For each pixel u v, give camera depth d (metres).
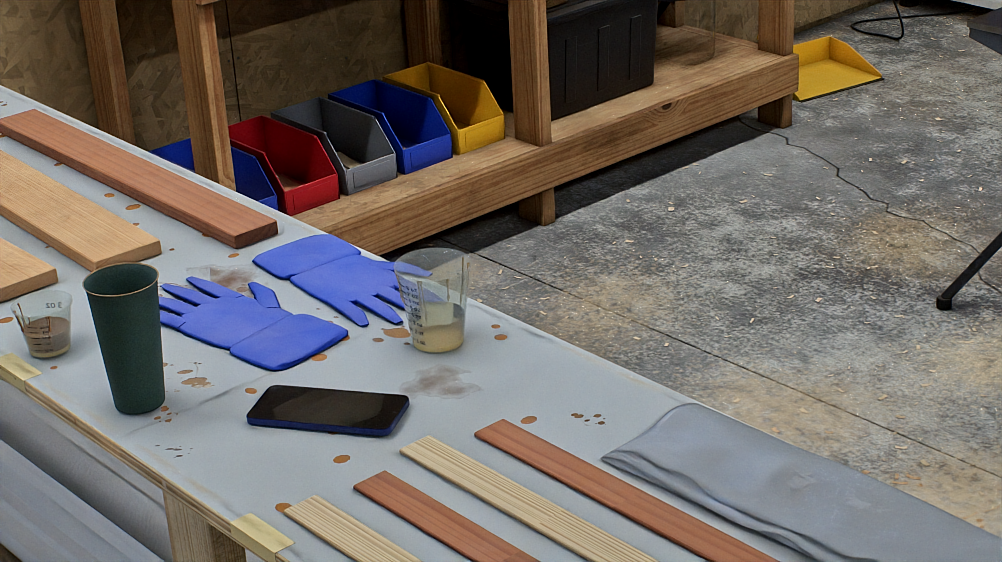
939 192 4.228
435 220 3.907
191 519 1.810
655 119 4.291
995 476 3.086
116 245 2.135
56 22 3.728
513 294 3.848
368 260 2.089
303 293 2.030
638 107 4.288
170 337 1.946
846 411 3.321
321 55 4.213
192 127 3.526
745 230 4.089
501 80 4.278
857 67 5.054
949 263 3.871
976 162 4.385
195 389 1.834
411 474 1.659
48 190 2.310
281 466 1.685
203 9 3.377
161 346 1.786
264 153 3.778
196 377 1.857
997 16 2.823
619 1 4.210
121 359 1.758
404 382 1.823
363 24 4.269
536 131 4.077
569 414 1.745
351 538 1.558
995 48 2.798
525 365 1.843
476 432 1.714
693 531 1.539
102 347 1.763
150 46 3.896
